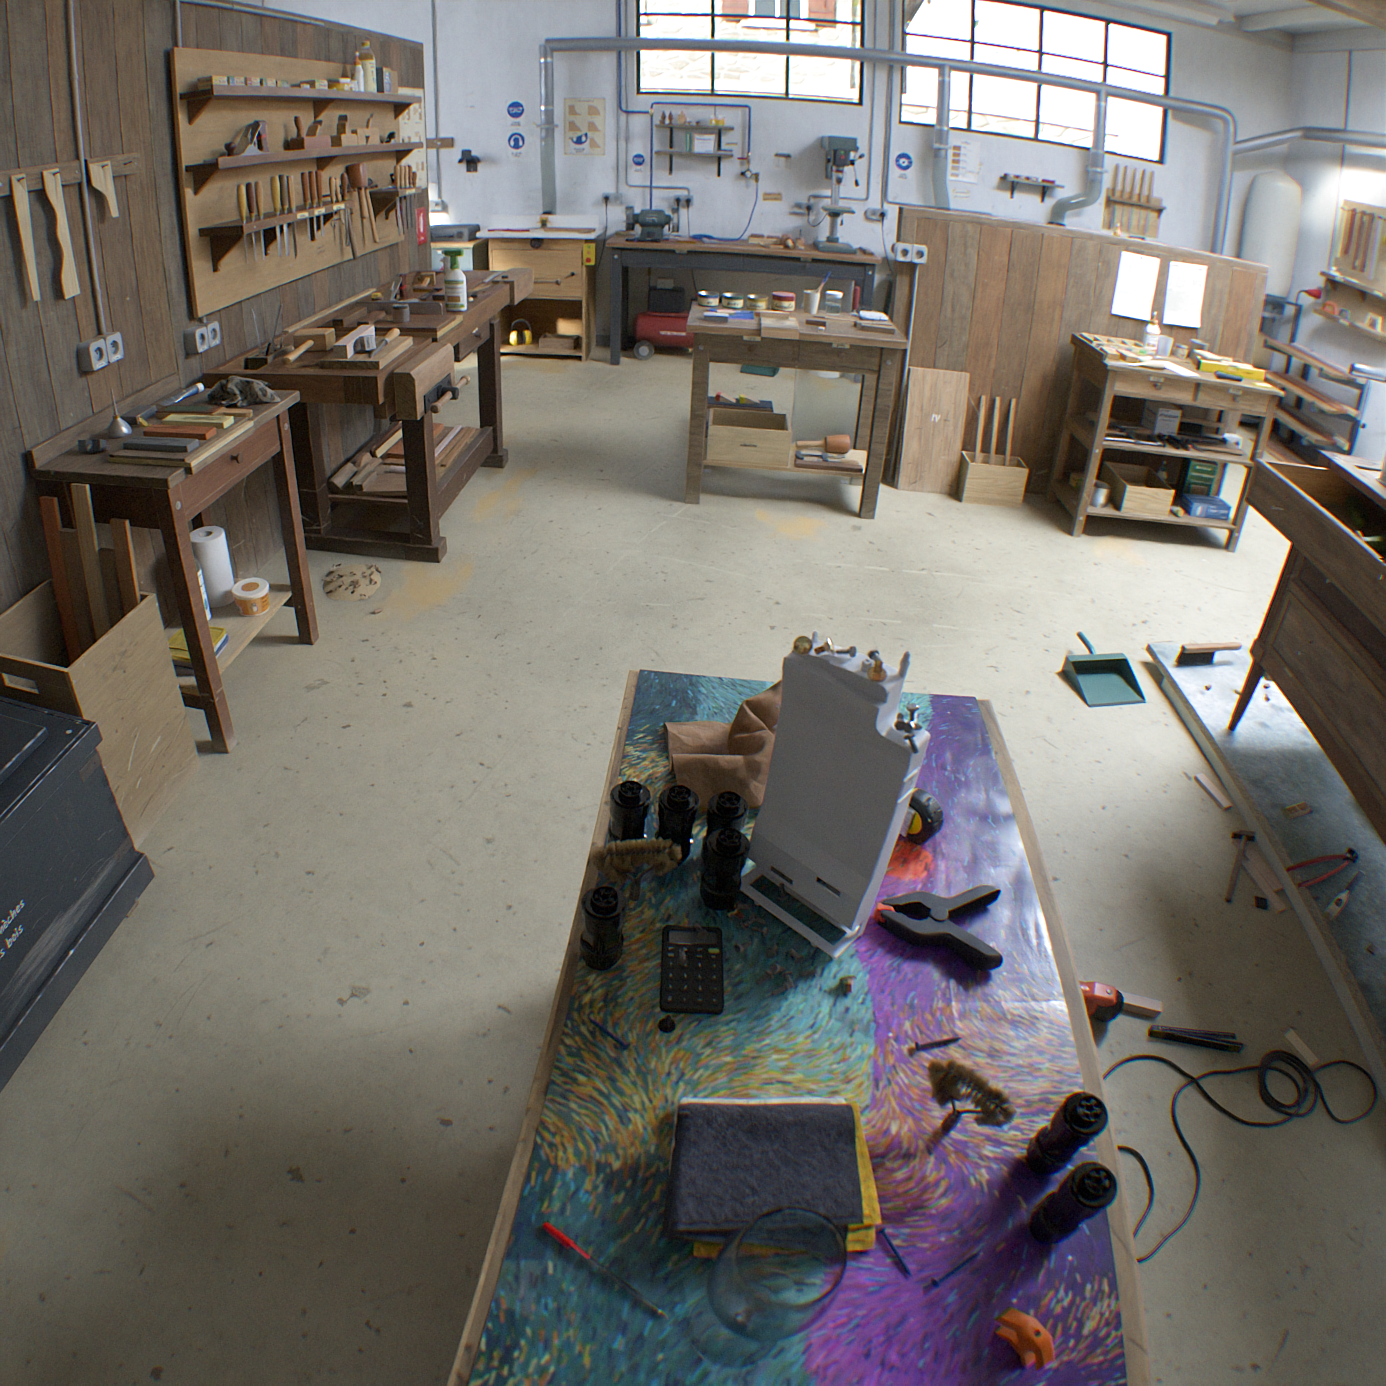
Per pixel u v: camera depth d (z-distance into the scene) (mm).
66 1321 877
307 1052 1442
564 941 1703
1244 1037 1204
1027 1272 498
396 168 3660
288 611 2955
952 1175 609
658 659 2659
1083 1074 676
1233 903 1529
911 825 1011
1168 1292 794
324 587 3097
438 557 3251
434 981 1610
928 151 5181
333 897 1812
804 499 3744
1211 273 3088
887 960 860
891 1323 486
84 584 1996
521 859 1924
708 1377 468
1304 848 1545
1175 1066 1195
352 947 1685
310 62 3038
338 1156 1242
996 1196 577
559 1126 708
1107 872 1707
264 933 1708
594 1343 505
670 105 5483
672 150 5620
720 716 1295
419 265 4616
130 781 1890
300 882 1850
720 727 1262
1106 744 2130
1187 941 1469
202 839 1960
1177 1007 1323
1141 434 3239
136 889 1727
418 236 4544
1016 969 818
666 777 1175
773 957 877
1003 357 3549
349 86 3165
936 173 5232
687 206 5708
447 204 6151
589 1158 675
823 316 3542
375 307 3149
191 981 1575
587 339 5927
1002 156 5051
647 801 995
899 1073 725
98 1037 1420
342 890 1832
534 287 5727
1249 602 2764
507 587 3089
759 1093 727
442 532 3504
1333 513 1593
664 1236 576
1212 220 4755
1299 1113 999
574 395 5181
